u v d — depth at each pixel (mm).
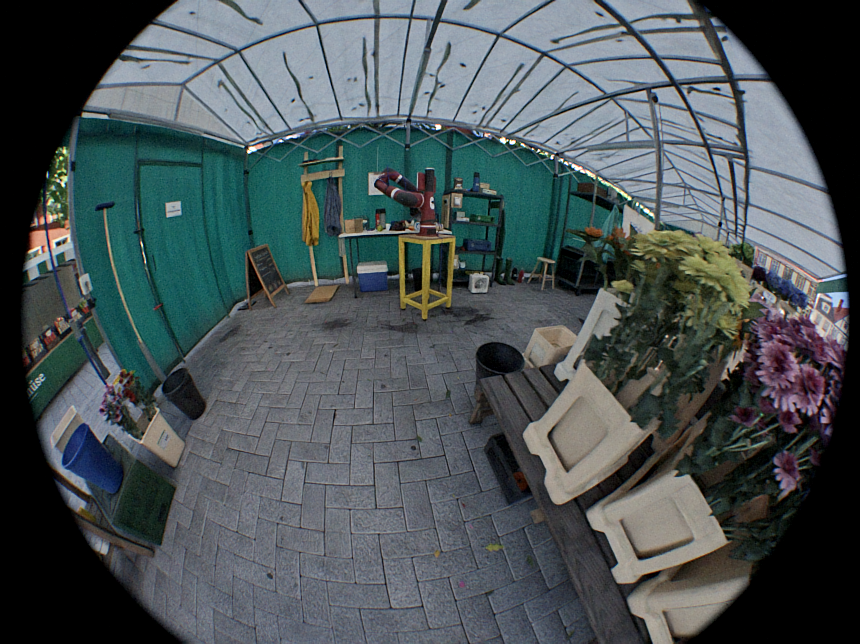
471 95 1429
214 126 698
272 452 661
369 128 1810
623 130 1207
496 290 2682
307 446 748
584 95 950
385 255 2795
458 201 2075
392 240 2717
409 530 486
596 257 529
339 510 515
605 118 1158
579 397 374
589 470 276
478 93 1377
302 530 390
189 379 614
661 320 269
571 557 178
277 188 1938
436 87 1306
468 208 2696
